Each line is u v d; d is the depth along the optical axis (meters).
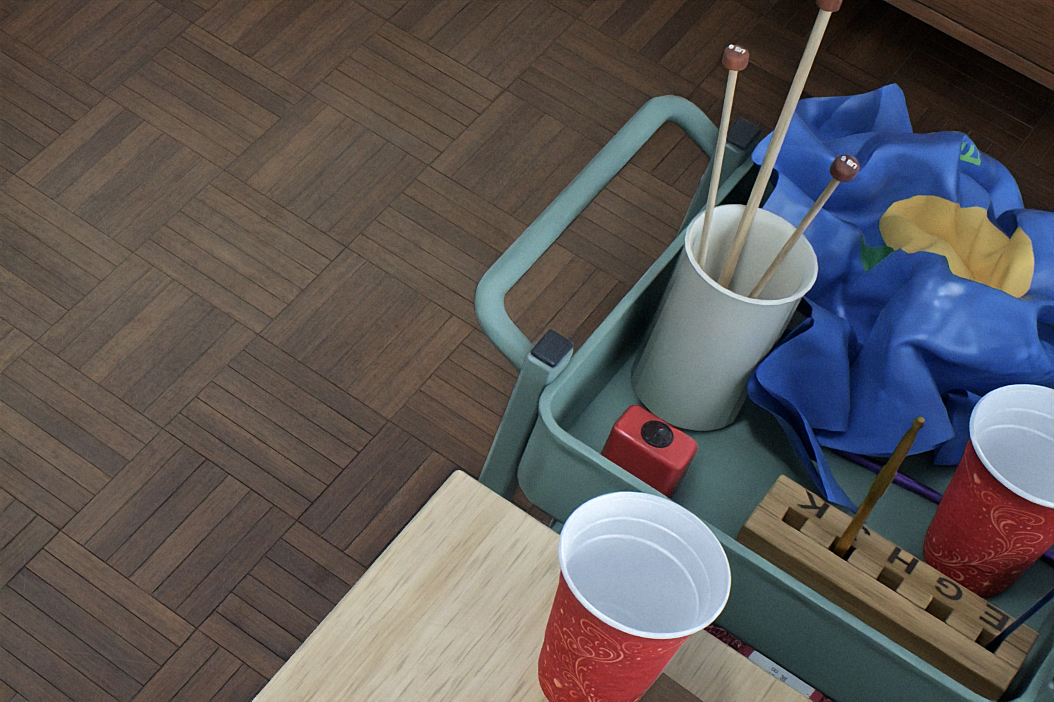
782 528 1.242
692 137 1.408
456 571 1.211
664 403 1.334
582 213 2.405
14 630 2.024
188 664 2.017
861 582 1.224
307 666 1.166
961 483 1.243
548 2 2.611
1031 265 1.307
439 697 1.161
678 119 1.403
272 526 2.118
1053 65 2.377
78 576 2.065
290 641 2.041
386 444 2.190
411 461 2.179
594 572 1.151
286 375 2.233
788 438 1.325
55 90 2.454
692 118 1.402
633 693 1.129
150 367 2.225
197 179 2.389
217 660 2.022
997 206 1.426
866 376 1.317
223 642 2.034
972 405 1.297
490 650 1.181
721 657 1.191
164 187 2.378
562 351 1.267
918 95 2.564
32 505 2.110
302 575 2.086
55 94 2.450
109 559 2.080
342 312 2.290
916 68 2.593
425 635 1.184
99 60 2.489
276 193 2.386
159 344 2.244
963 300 1.284
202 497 2.132
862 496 1.324
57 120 2.426
